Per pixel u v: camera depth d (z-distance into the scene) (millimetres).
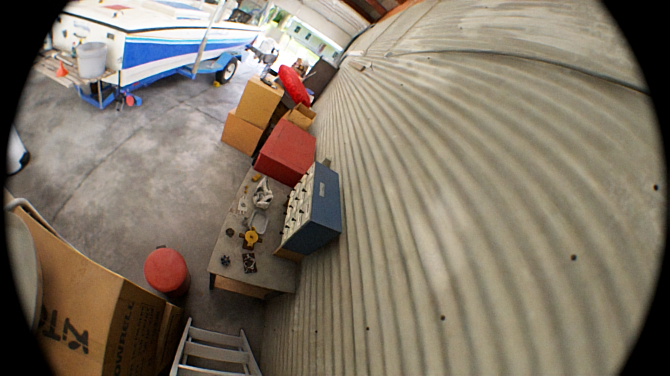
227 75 2773
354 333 527
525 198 274
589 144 134
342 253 805
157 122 1449
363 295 583
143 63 802
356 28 4733
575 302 107
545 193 235
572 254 142
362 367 432
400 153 733
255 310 1293
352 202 925
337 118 1821
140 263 819
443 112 591
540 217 230
